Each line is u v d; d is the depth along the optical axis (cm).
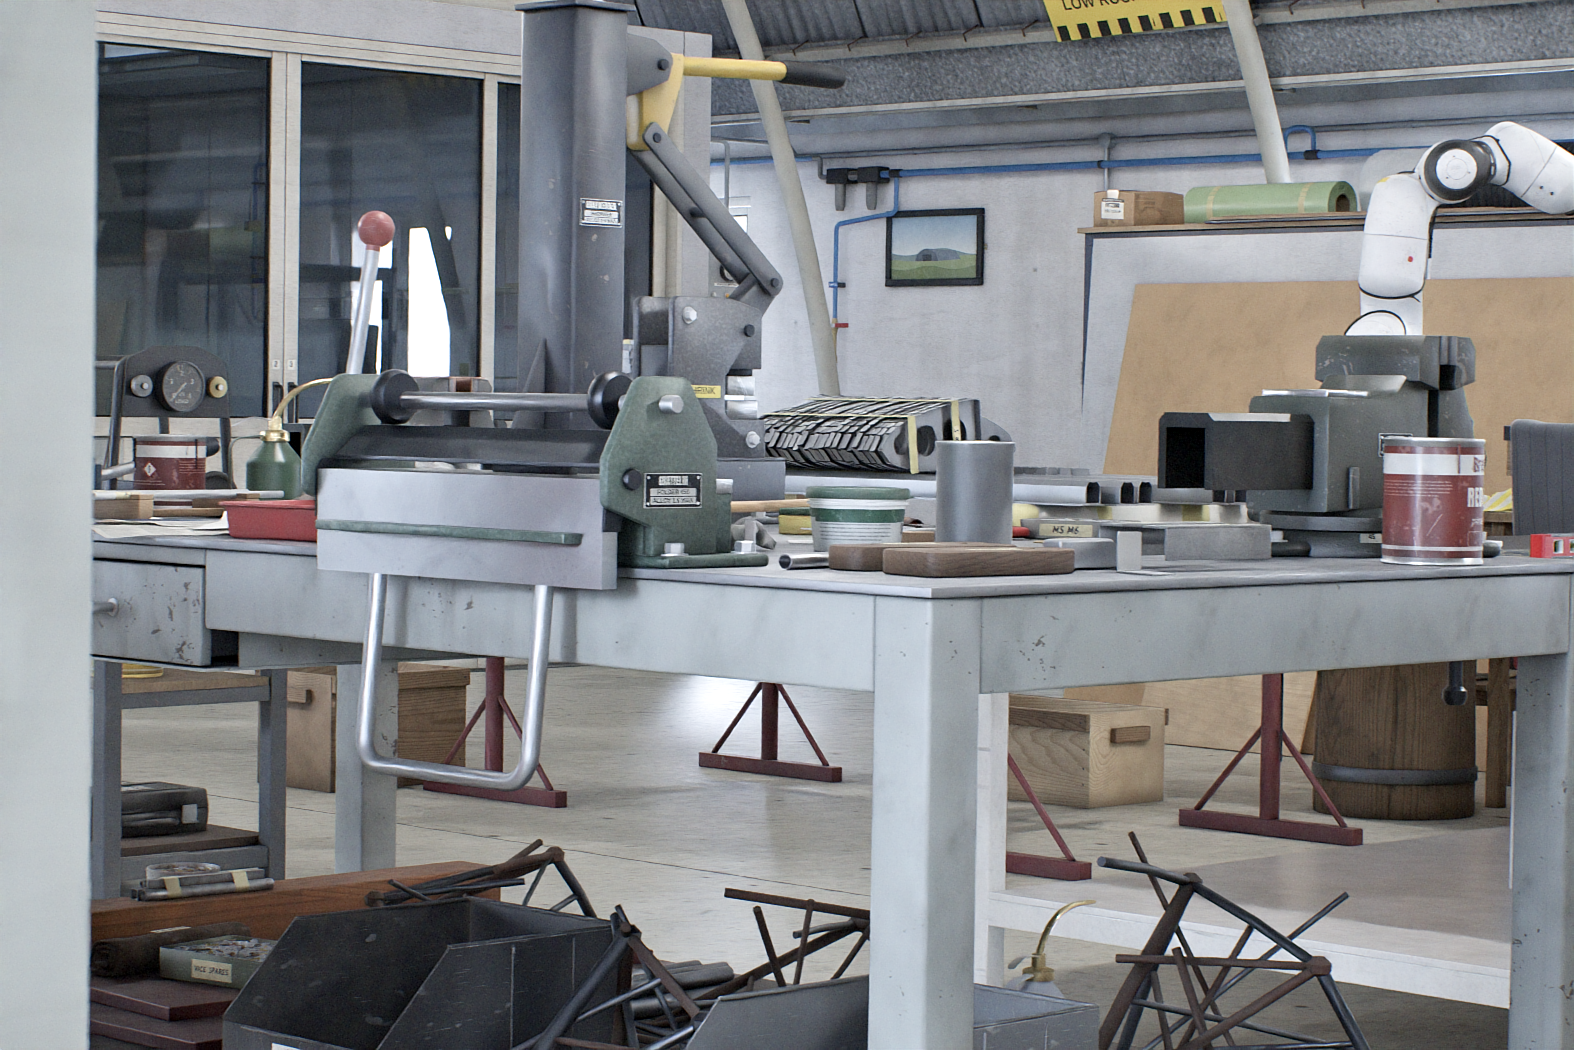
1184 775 969.5
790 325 1483.9
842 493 357.6
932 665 312.2
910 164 1433.4
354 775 539.0
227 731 1052.0
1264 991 610.5
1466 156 597.8
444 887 473.4
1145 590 333.3
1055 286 1379.1
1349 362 402.7
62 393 75.6
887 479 800.3
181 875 498.6
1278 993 385.7
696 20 1427.4
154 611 396.1
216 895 482.4
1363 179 1151.8
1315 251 1073.5
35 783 75.5
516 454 348.1
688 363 460.3
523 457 346.8
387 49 1256.8
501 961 386.0
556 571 339.5
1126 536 344.3
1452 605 369.2
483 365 1295.6
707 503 342.1
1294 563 372.3
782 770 949.6
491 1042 385.4
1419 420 399.0
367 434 367.9
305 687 899.2
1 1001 75.1
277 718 694.1
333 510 364.3
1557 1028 387.1
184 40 1195.0
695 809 869.8
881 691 316.0
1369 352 400.8
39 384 75.2
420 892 472.8
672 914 690.9
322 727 894.8
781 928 674.8
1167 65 1271.8
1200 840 823.5
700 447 341.2
